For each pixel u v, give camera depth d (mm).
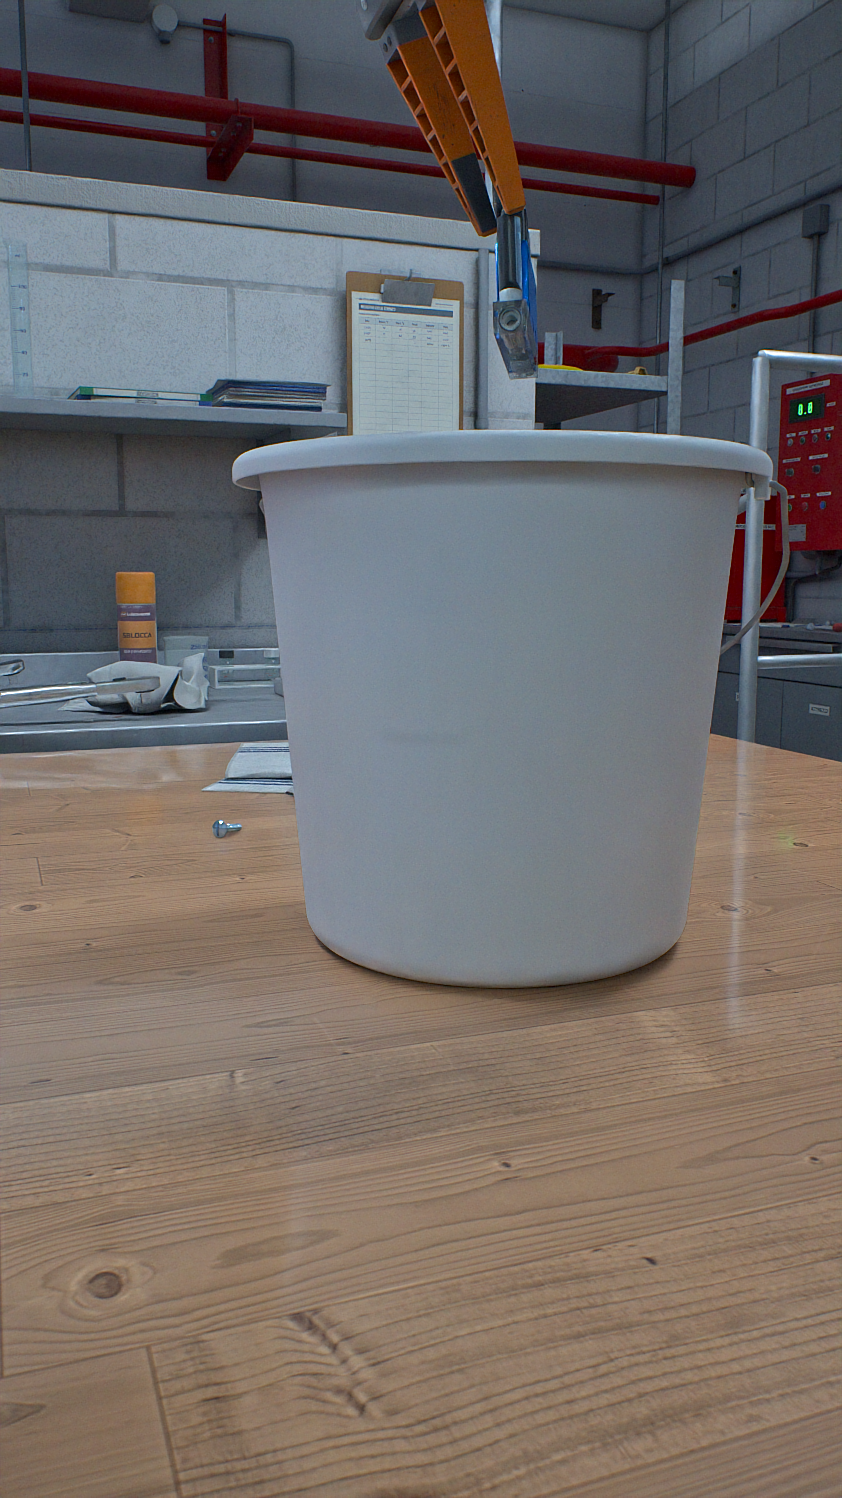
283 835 971
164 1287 357
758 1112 473
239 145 4648
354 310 2127
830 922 729
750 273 4896
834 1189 414
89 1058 525
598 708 573
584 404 2760
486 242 2224
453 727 571
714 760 1358
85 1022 567
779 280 4727
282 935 703
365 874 612
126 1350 328
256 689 2014
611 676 572
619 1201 406
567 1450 291
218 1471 284
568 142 5449
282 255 2099
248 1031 556
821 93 4445
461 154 659
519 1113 472
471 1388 313
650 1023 566
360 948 626
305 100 5002
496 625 557
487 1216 396
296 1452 290
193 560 2117
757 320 4579
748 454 578
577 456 525
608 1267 367
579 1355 326
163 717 1625
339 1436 295
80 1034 552
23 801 1115
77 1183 418
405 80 664
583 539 551
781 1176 422
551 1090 493
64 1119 467
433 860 590
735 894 793
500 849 582
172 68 4798
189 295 2051
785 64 4625
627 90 5518
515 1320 341
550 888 589
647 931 623
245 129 4542
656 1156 437
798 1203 404
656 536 566
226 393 1912
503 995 603
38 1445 292
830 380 4193
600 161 5045
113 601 2077
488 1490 278
